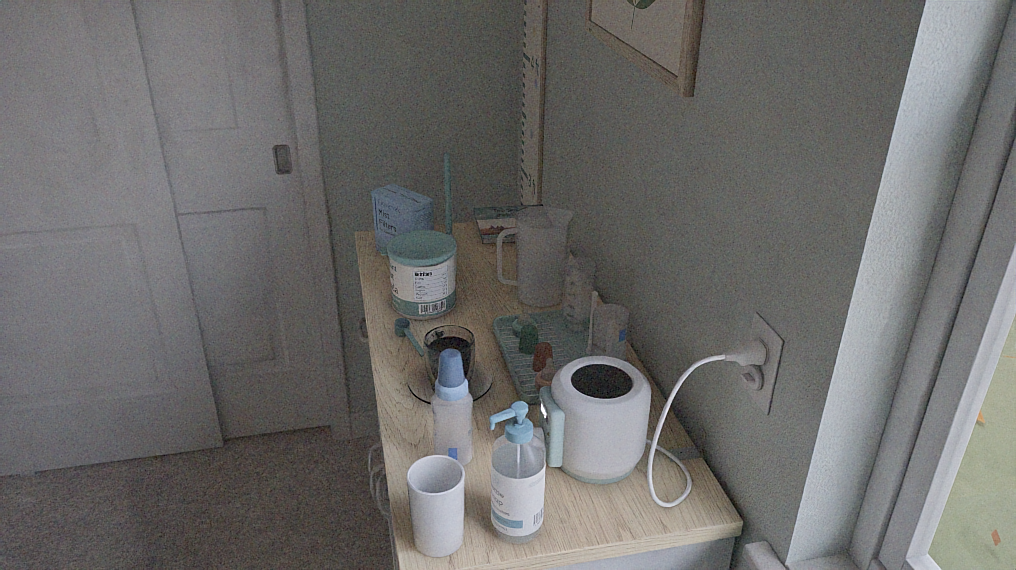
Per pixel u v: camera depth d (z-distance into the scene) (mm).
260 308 2386
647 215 1358
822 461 940
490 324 1514
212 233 2244
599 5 1451
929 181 779
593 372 1172
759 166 984
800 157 895
